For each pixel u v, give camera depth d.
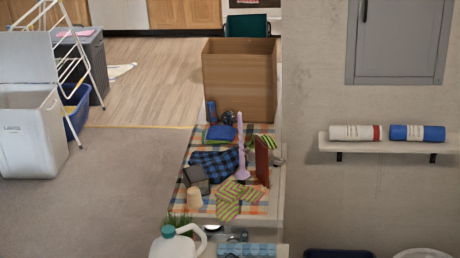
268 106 2.551
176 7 5.791
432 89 2.248
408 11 2.093
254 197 2.137
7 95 4.028
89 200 3.718
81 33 4.658
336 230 2.664
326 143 2.317
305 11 2.150
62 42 4.554
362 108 2.327
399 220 2.591
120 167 4.019
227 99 2.569
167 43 5.886
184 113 4.619
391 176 2.476
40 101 4.022
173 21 5.871
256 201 2.119
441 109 2.287
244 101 2.559
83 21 5.984
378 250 2.694
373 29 2.143
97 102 4.798
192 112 4.625
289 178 2.546
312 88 2.308
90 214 3.595
